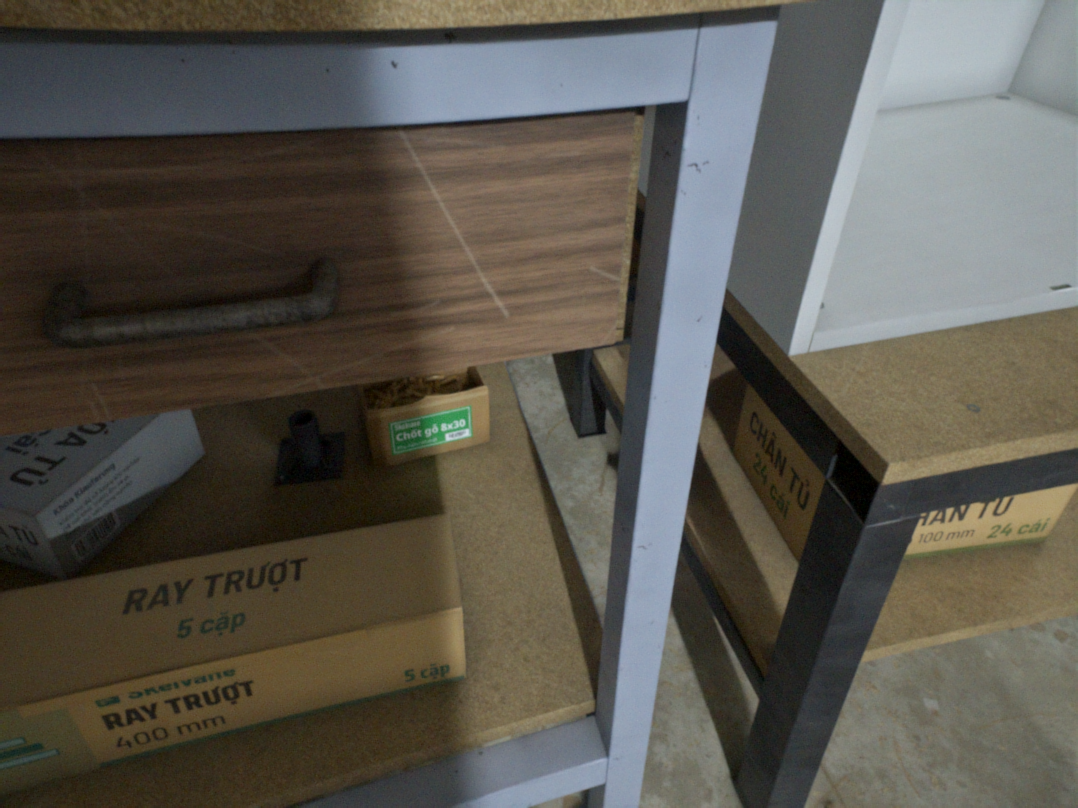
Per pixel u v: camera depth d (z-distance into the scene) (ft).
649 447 1.534
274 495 2.927
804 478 2.675
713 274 1.332
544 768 2.179
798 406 1.983
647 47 1.076
